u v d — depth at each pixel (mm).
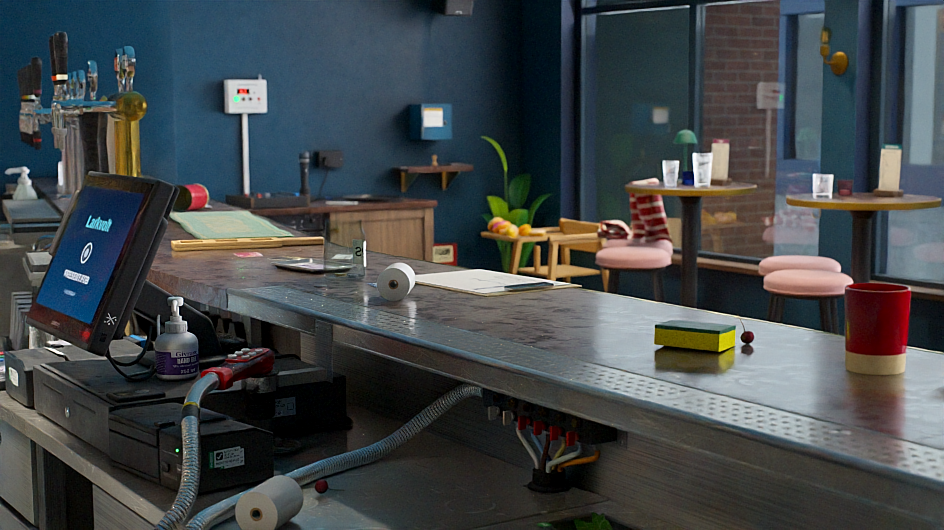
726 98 7090
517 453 2105
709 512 1753
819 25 6537
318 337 2295
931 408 1583
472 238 8268
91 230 2374
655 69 7530
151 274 2938
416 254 7448
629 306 2379
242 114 7355
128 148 3357
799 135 6691
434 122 7869
